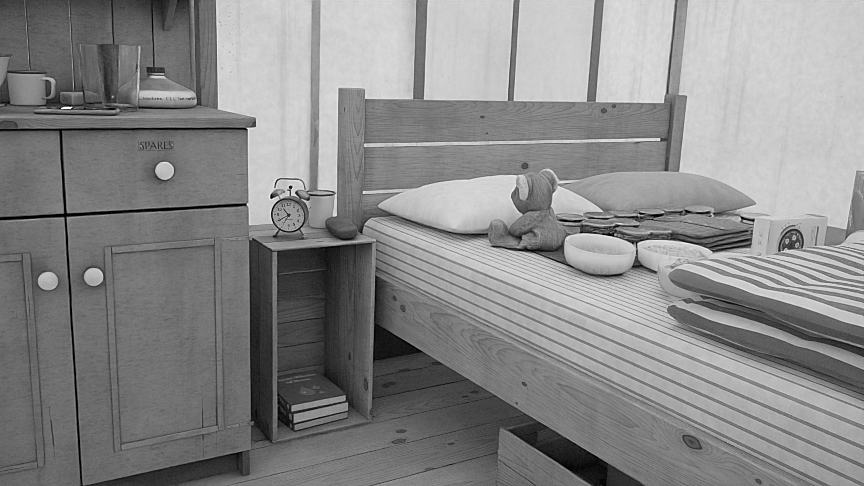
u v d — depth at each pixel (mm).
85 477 1731
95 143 1604
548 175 2056
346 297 2307
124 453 1765
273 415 2099
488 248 2052
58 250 1609
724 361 1337
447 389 2519
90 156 1604
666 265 1707
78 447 1713
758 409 1271
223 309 1816
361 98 2333
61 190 1589
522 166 2716
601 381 1554
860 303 1225
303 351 2436
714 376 1340
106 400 1721
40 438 1662
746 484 1263
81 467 1725
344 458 2055
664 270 1636
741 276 1378
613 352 1535
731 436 1319
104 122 1591
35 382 1634
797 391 1225
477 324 1866
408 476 1979
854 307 1209
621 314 1549
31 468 1666
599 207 2546
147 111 1793
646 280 1805
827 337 1219
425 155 2508
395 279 2237
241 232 1800
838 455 1163
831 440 1170
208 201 1747
